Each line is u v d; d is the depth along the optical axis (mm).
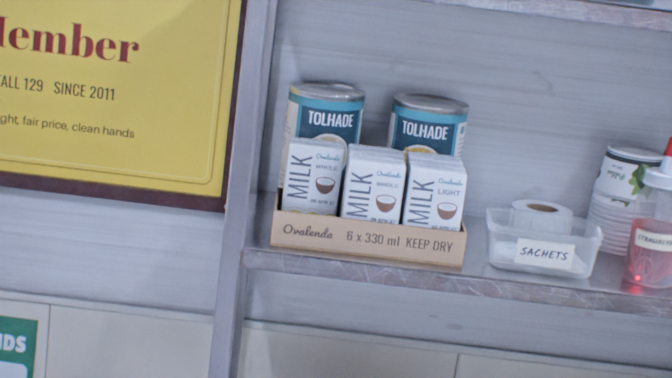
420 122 1721
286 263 1592
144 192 1861
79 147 1857
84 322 1922
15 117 1848
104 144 1856
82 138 1854
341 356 1932
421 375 1938
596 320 1922
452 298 1915
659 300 1598
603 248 1768
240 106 1545
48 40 1821
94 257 1906
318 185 1654
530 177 1870
